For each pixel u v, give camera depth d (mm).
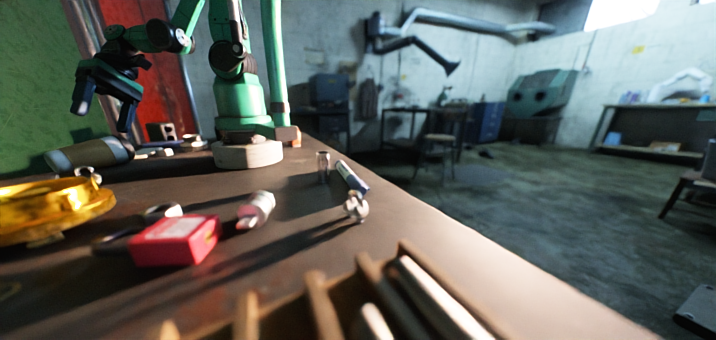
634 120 3394
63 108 611
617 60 3474
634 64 3323
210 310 121
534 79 4373
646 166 2817
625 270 1094
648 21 3156
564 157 3340
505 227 1489
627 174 2523
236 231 197
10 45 500
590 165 2901
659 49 3100
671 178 2371
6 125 470
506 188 2167
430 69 4049
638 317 856
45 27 592
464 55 4278
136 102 391
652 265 1125
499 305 121
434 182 2365
